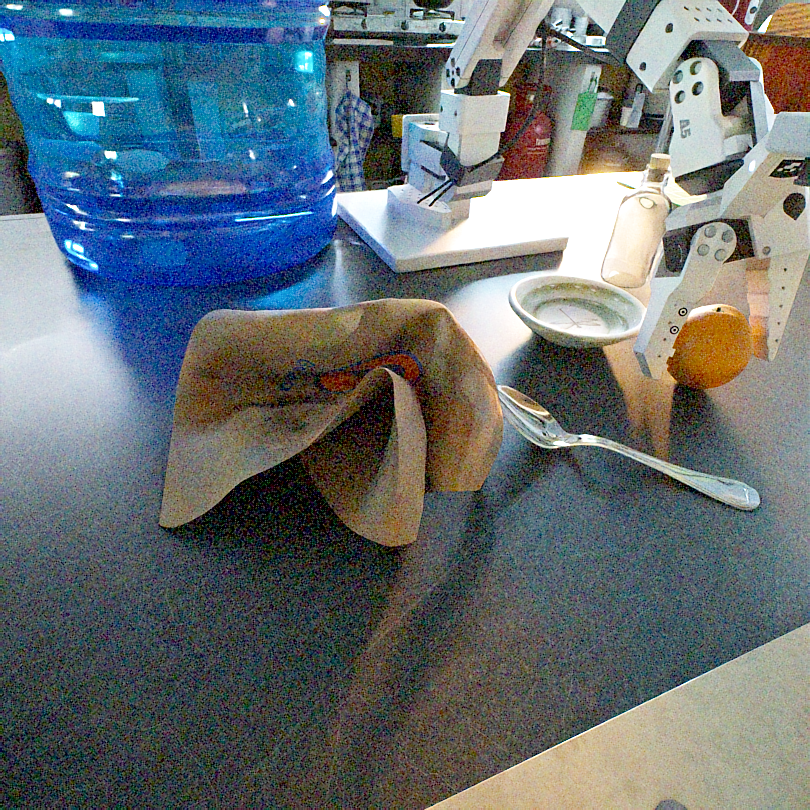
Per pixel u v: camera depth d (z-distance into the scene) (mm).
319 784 157
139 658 184
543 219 576
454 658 189
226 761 161
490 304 410
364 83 3001
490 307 406
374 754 164
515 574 218
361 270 449
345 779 158
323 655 188
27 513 231
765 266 299
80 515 231
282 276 432
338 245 491
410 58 2453
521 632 198
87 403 292
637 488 260
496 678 184
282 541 225
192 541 223
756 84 282
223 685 178
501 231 499
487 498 250
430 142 499
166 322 366
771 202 274
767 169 252
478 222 516
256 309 386
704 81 268
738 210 281
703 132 275
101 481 248
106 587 205
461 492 253
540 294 399
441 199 534
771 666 141
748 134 278
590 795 116
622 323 371
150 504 238
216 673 181
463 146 448
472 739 169
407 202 507
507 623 200
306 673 182
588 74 2855
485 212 541
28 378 308
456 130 438
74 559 214
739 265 497
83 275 417
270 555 220
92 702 172
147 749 162
